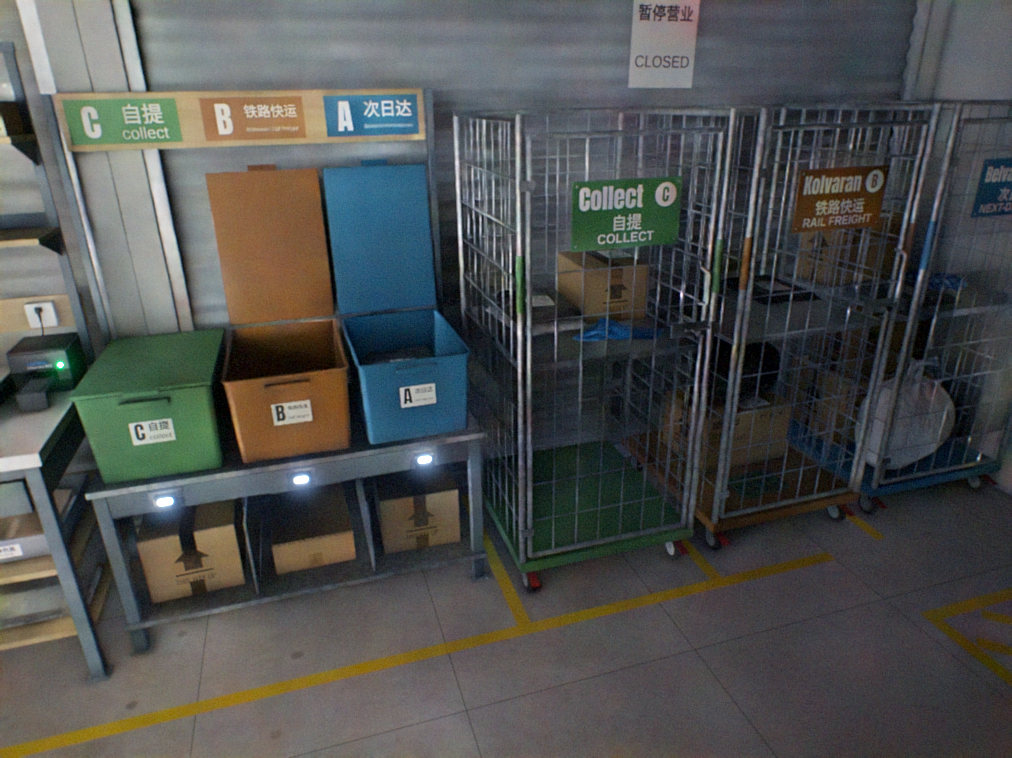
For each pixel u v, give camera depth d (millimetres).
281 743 2001
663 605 2514
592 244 2106
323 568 2557
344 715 2089
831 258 3068
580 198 2040
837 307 2806
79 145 2269
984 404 3220
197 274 2624
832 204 2316
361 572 2532
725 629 2396
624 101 2870
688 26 2827
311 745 1994
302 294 2642
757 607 2496
